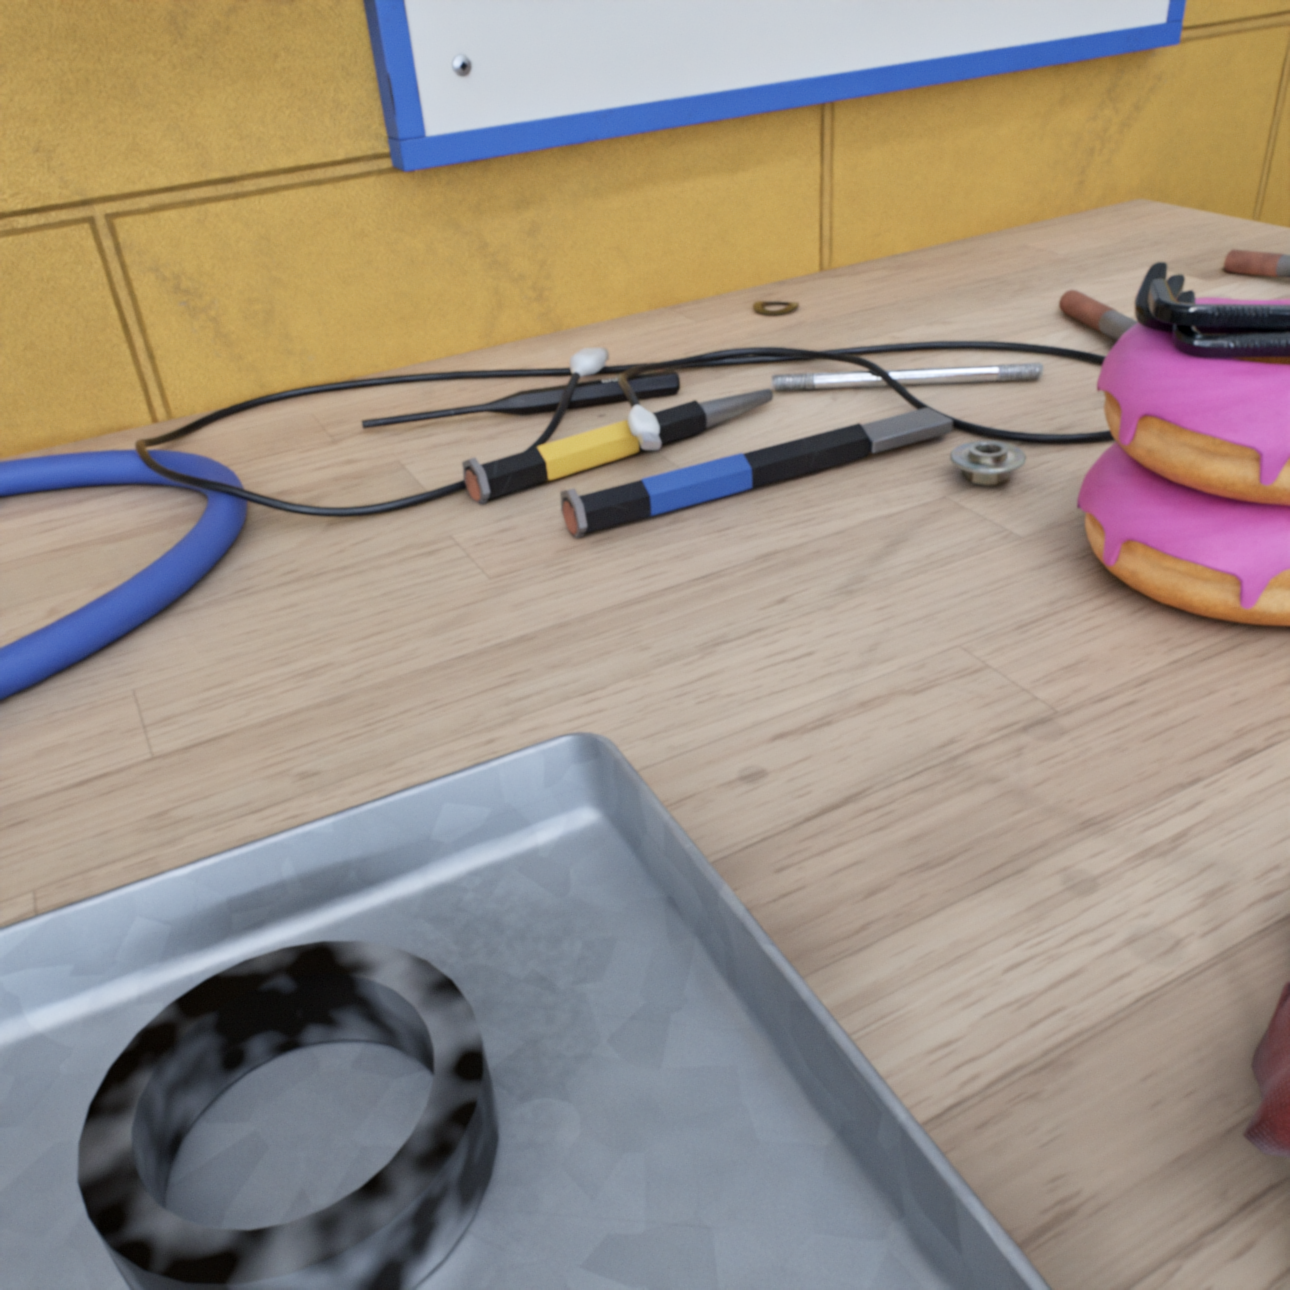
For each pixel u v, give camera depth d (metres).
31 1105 0.238
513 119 0.577
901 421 0.489
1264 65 0.824
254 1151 0.226
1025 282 0.674
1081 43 0.716
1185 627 0.362
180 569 0.417
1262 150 0.862
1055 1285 0.197
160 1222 0.192
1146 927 0.262
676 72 0.605
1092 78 0.757
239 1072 0.239
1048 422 0.503
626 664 0.366
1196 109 0.812
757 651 0.367
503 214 0.614
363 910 0.278
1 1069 0.247
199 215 0.546
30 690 0.377
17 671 0.370
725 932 0.242
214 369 0.581
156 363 0.567
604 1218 0.210
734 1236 0.205
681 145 0.644
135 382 0.566
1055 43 0.707
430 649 0.382
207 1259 0.186
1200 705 0.329
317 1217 0.191
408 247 0.599
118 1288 0.205
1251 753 0.310
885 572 0.404
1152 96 0.788
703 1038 0.241
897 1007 0.248
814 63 0.640
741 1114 0.226
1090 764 0.310
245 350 0.584
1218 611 0.354
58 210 0.519
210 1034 0.230
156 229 0.541
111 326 0.550
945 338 0.602
